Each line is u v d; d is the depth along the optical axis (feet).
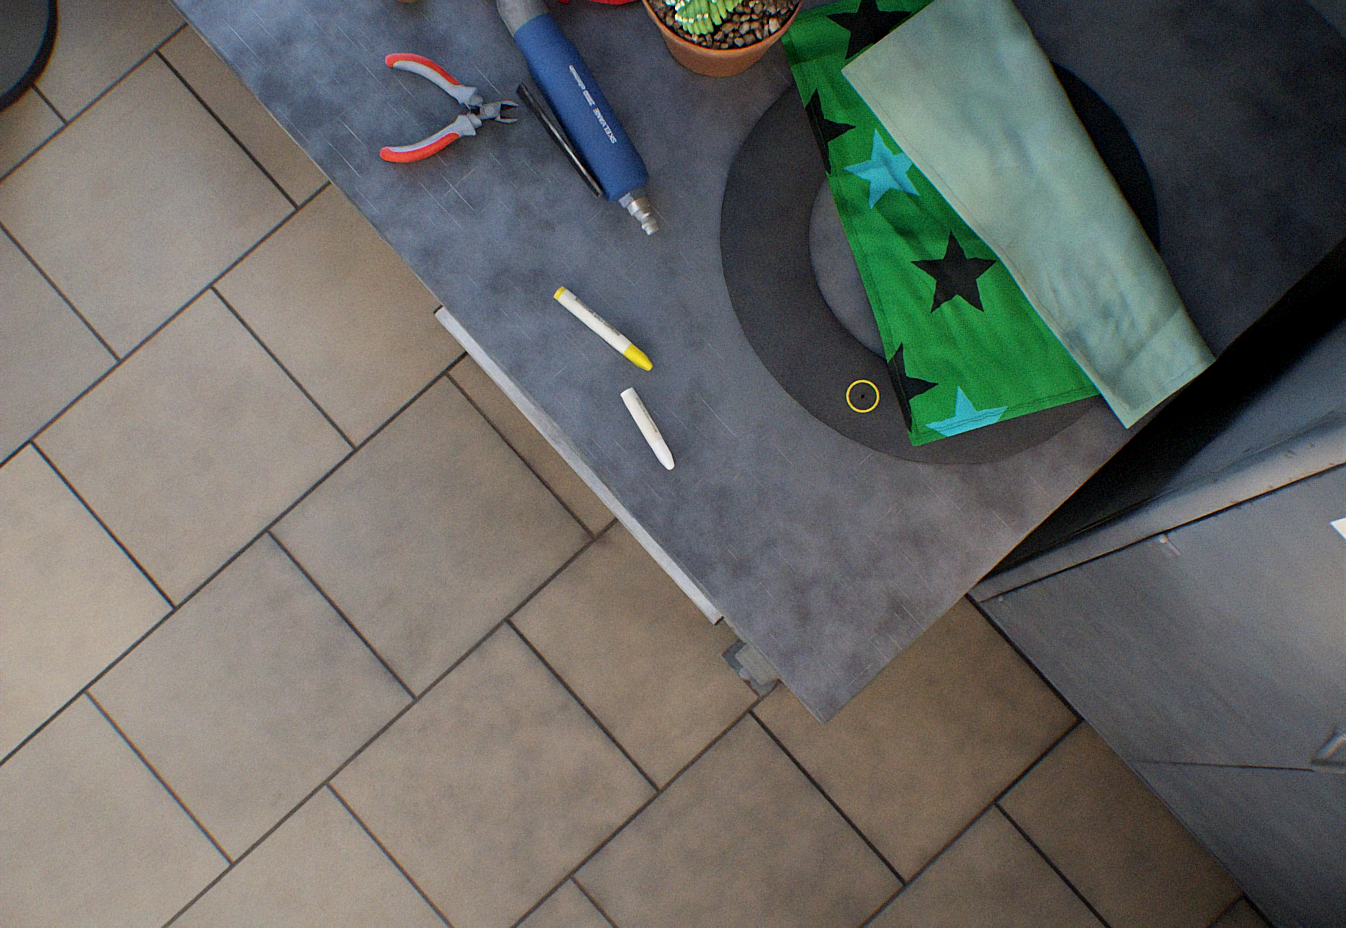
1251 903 7.529
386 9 5.014
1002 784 7.588
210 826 7.548
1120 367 4.863
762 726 7.617
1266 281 4.923
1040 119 4.900
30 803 7.557
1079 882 7.536
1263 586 4.551
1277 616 4.628
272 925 7.495
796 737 7.610
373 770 7.583
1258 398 5.058
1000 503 4.837
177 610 7.669
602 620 7.671
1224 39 5.015
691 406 4.868
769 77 4.993
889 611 4.796
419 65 4.932
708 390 4.874
